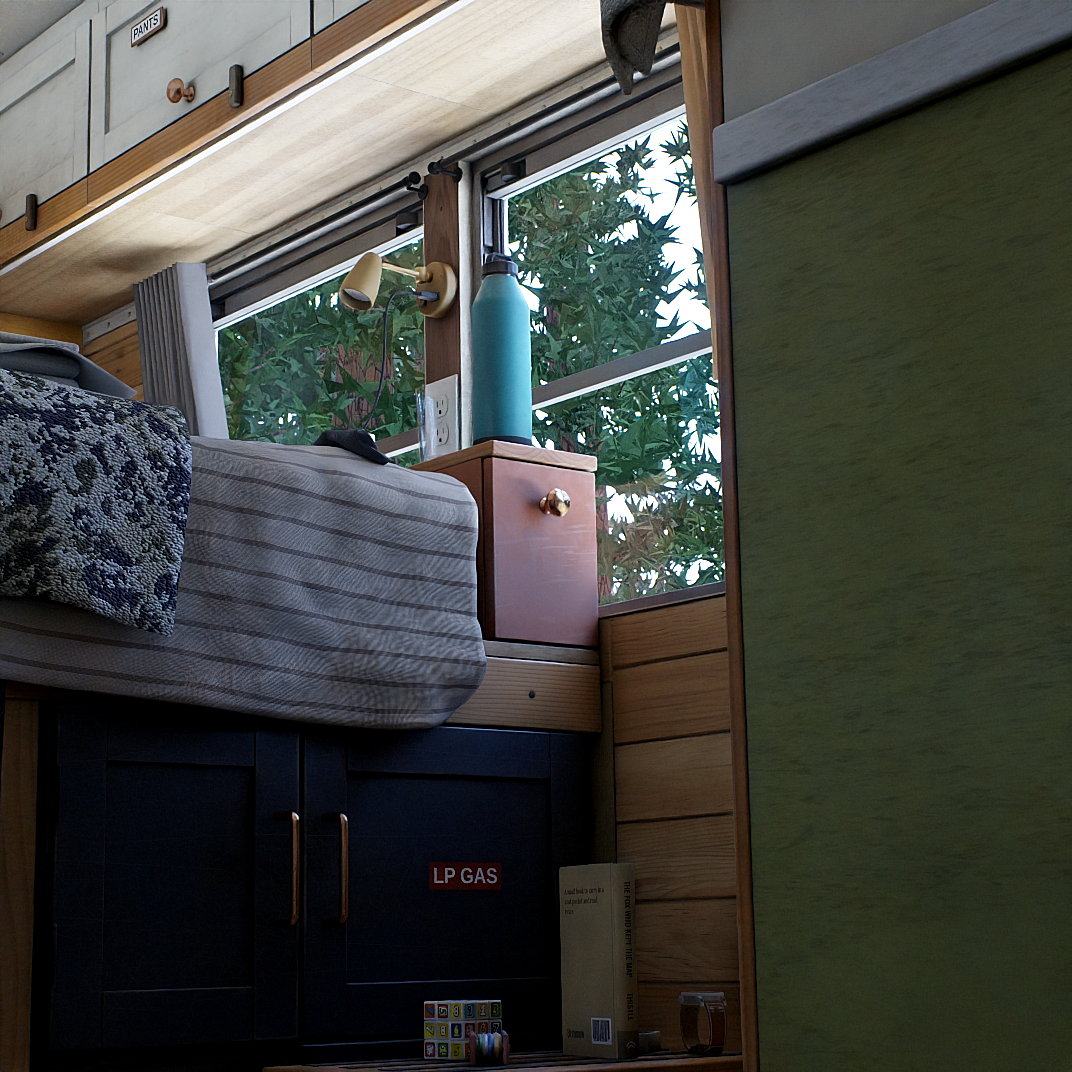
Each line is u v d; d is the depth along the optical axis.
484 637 2.496
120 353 3.658
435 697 2.349
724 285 1.277
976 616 1.104
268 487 2.268
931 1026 1.100
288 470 2.292
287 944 2.224
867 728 1.155
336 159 3.000
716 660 2.423
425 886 2.350
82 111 3.174
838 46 1.225
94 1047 2.073
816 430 1.208
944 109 1.157
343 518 2.339
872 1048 1.129
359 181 3.087
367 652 2.327
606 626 2.580
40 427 2.094
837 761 1.169
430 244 2.953
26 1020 2.053
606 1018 2.131
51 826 2.088
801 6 1.253
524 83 2.749
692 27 2.444
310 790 2.271
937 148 1.158
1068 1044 1.033
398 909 2.323
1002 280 1.113
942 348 1.140
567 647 2.573
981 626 1.100
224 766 2.213
